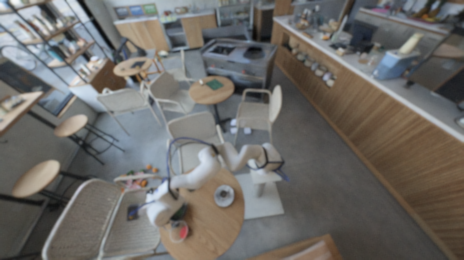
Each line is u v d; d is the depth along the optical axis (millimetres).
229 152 723
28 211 1564
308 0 4231
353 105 1862
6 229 1393
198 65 3855
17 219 1475
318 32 2534
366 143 1798
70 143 2141
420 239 1371
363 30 1949
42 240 1500
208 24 4047
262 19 4174
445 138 1152
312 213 1548
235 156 705
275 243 1400
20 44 1763
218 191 1026
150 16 3915
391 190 1622
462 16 2286
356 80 1754
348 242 1381
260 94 2688
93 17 3188
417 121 1292
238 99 2852
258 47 2342
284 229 1468
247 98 2859
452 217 1206
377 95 1562
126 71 2280
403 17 2853
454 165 1134
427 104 1270
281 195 1677
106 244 1107
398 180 1533
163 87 2110
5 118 1360
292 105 2668
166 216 629
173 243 857
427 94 1354
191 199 1011
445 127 1119
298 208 1584
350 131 1978
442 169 1201
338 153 1993
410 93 1375
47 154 1837
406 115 1357
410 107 1295
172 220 887
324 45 2169
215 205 979
